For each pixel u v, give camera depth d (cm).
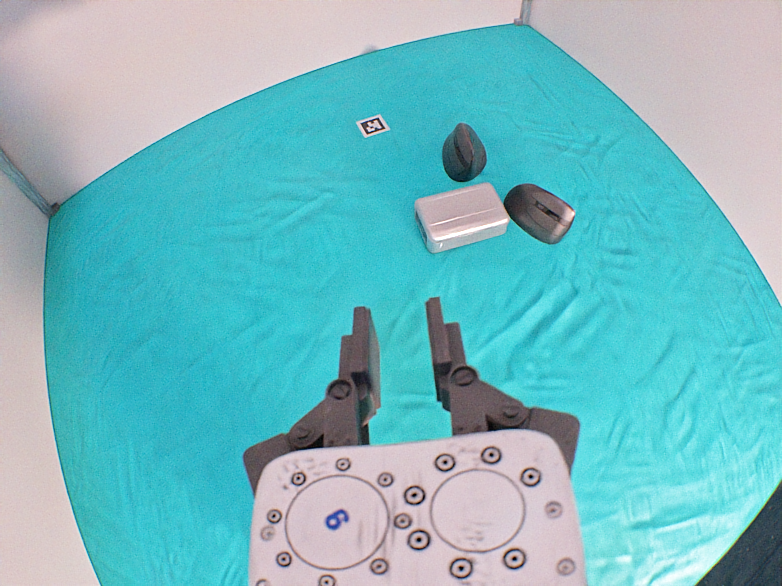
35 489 35.0
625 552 39.1
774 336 50.0
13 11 26.0
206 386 50.9
